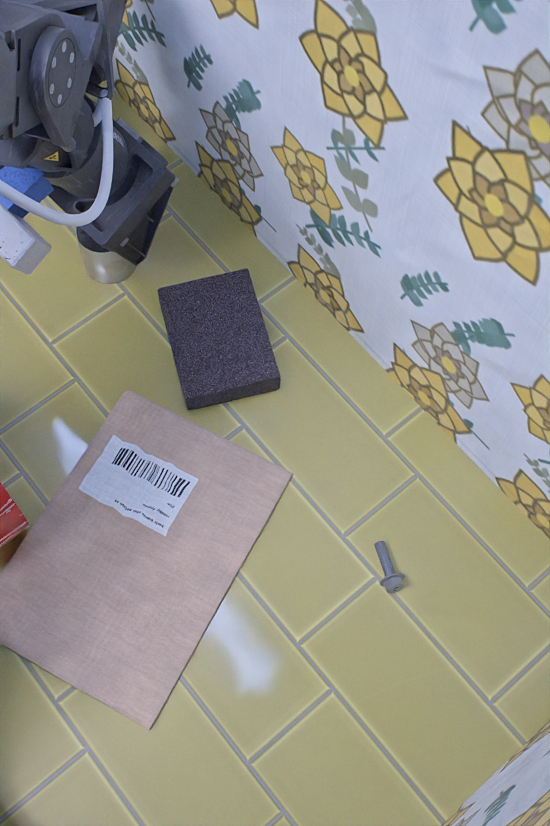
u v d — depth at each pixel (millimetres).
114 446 750
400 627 700
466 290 611
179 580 708
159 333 795
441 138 537
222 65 694
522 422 654
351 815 649
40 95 535
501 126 490
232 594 709
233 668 687
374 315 739
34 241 638
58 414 765
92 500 732
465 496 741
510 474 715
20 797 651
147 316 801
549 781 456
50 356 785
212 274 818
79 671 681
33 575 705
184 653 687
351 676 686
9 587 700
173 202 847
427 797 654
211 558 715
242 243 831
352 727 672
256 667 688
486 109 492
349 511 735
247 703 678
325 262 753
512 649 695
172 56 753
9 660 687
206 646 693
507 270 562
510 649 695
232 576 710
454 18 470
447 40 484
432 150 550
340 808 651
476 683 685
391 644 695
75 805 650
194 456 748
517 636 699
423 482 746
